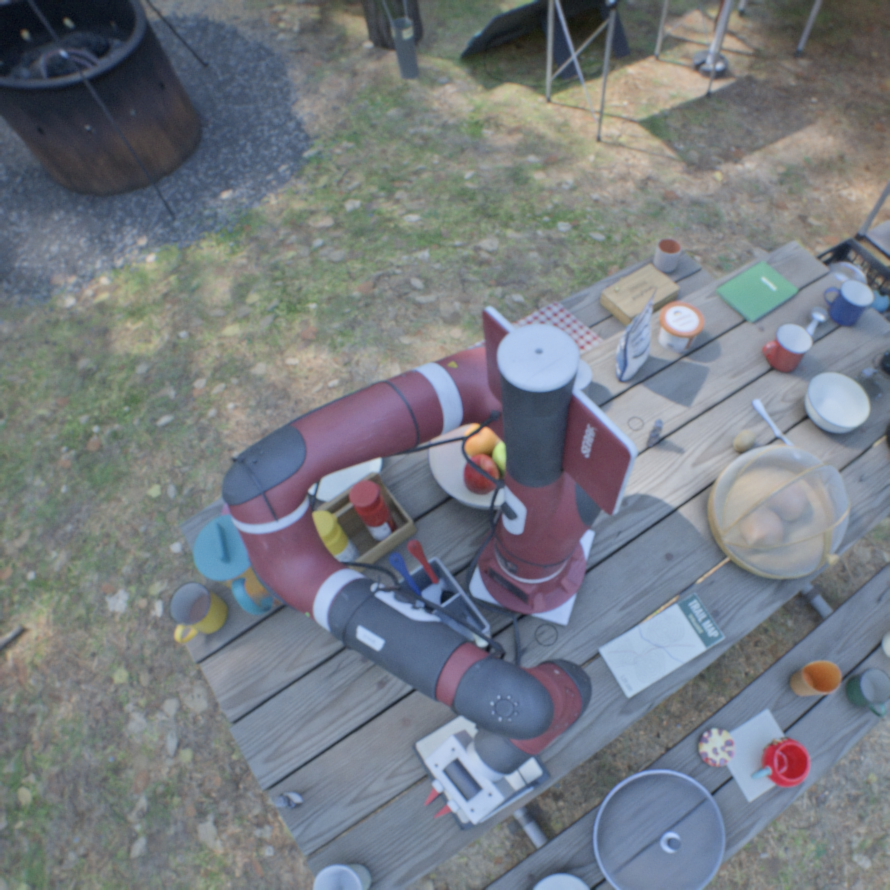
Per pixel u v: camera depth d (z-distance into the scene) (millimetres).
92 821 1659
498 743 778
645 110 2788
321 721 1054
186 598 1087
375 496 1002
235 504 686
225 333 2272
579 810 1704
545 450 672
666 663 1090
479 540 1172
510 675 660
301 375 2199
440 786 832
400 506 1140
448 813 1005
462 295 2329
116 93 2273
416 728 1053
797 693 1373
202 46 2969
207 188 2581
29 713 1765
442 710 1064
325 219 2490
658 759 1336
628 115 2764
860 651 1418
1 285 2381
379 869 972
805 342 1280
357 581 751
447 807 832
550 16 2427
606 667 1092
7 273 2401
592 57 2943
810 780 1316
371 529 1091
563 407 606
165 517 2000
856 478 1228
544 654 1099
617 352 1249
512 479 763
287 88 2843
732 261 2420
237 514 699
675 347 1312
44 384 2200
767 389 1300
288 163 2633
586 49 2974
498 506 1123
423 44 2980
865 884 1624
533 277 2367
